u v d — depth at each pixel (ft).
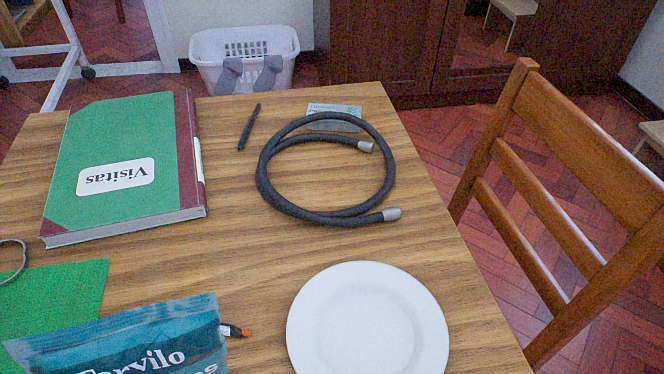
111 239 1.976
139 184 2.113
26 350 0.976
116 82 7.577
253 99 2.844
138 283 1.806
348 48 5.982
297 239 1.986
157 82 7.588
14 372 1.528
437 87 6.647
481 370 1.554
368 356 1.571
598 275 1.906
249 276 1.837
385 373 1.526
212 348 1.117
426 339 1.587
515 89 2.375
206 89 7.433
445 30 5.987
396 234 2.013
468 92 6.943
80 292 1.767
